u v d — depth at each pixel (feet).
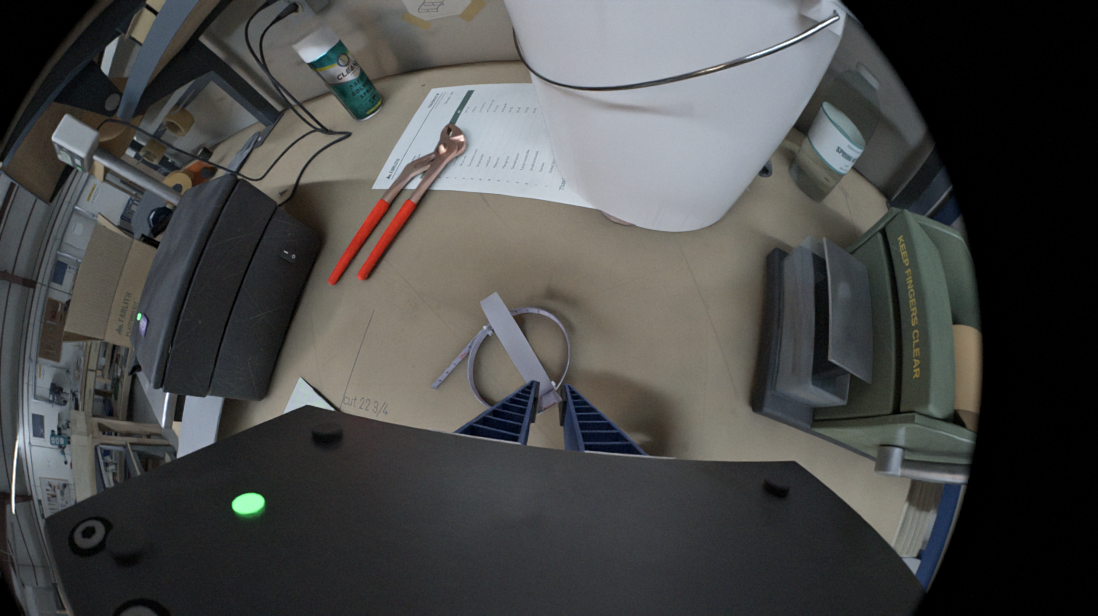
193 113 1.802
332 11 0.902
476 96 1.131
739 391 0.656
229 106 1.775
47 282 5.904
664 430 0.714
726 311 0.701
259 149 1.763
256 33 0.971
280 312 1.099
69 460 8.544
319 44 0.828
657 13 0.195
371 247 1.116
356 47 1.206
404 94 1.298
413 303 1.010
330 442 0.171
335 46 0.883
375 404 0.988
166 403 1.166
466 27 0.996
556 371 0.833
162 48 0.323
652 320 0.772
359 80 1.110
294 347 1.156
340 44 0.898
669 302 0.763
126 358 7.844
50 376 7.168
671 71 0.288
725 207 0.634
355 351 1.050
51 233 5.273
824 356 0.415
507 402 0.420
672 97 0.340
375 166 1.216
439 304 0.979
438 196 1.065
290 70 1.395
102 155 0.597
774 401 0.540
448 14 0.924
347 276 1.127
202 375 0.838
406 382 0.966
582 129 0.576
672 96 0.338
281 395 1.138
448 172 1.074
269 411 1.149
